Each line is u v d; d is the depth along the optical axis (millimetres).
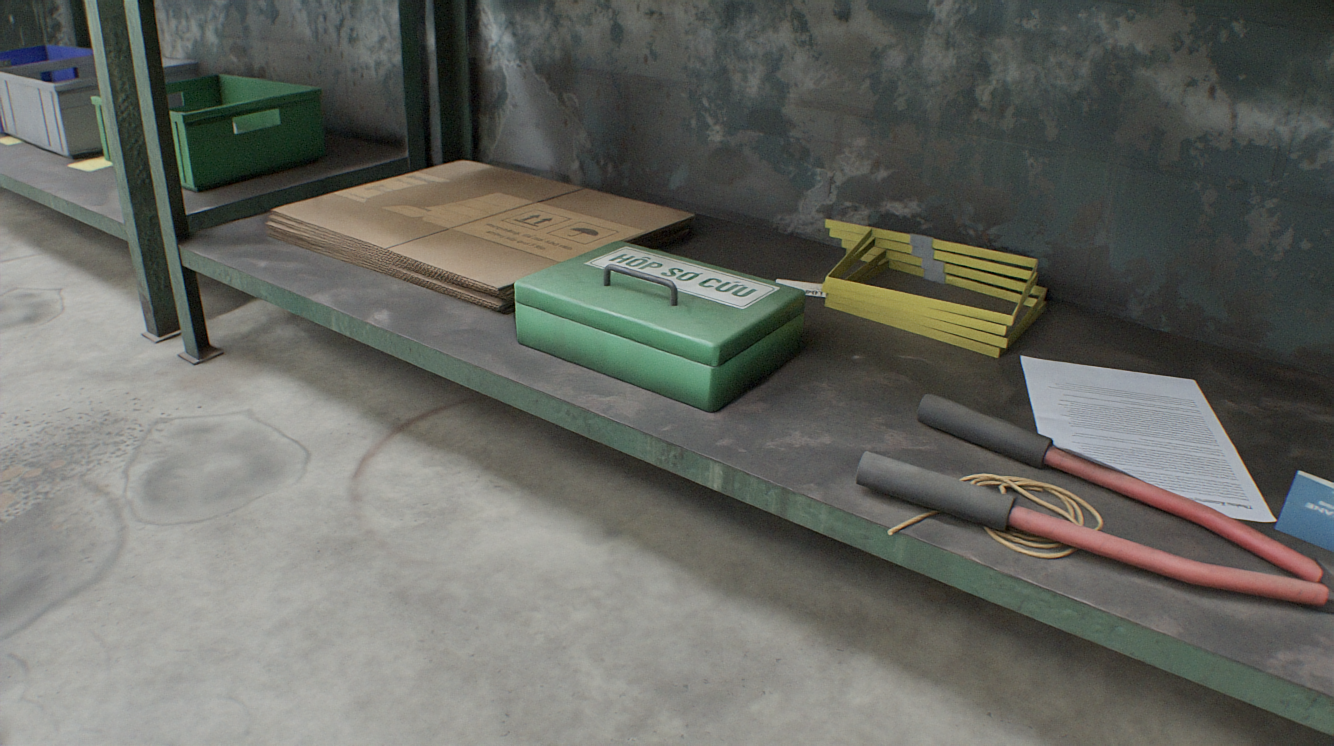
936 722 814
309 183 1691
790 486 804
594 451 1235
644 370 950
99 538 1027
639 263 1080
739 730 808
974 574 715
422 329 1088
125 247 1968
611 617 943
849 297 1137
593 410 920
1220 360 1056
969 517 737
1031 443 822
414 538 1054
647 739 798
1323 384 1002
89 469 1157
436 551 1034
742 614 950
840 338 1087
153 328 1523
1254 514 762
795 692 851
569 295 987
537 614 944
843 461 841
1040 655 890
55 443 1213
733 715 825
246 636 896
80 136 1881
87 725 776
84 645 867
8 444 1207
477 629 921
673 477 1181
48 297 1700
